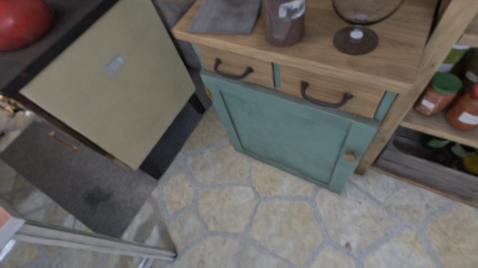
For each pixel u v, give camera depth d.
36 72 0.675
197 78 1.643
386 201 1.051
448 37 0.479
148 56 1.001
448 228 0.961
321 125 0.676
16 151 1.602
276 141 0.907
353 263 0.960
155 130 1.183
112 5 0.795
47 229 0.513
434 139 0.949
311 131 0.728
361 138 0.621
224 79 0.727
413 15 0.488
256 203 1.149
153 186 1.288
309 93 0.600
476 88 0.603
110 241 0.690
